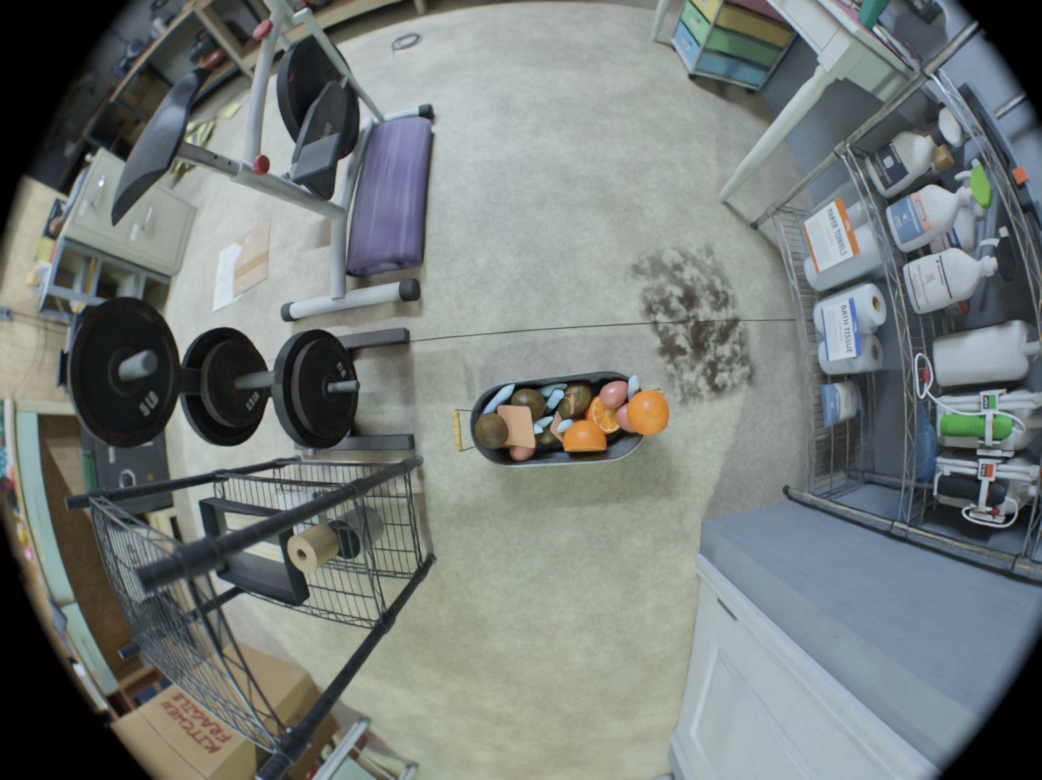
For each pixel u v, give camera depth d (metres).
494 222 0.892
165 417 0.242
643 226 0.891
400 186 0.813
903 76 0.186
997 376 0.201
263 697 0.161
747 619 0.520
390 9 1.014
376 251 0.790
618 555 0.827
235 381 0.396
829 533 0.547
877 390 0.740
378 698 0.777
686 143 0.918
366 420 0.853
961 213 0.235
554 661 0.800
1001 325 0.184
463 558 0.826
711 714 0.562
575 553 0.828
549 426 0.777
